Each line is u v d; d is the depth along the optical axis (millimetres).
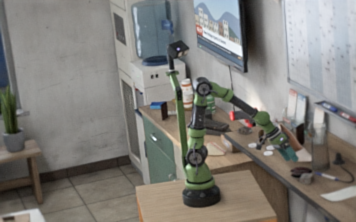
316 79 4307
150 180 6059
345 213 3605
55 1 6643
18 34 6618
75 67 6817
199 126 3938
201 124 3938
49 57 6734
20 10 6579
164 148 5558
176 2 6213
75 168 7012
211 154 4927
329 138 4292
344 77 4032
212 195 3991
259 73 5021
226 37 5020
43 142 6887
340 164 4086
